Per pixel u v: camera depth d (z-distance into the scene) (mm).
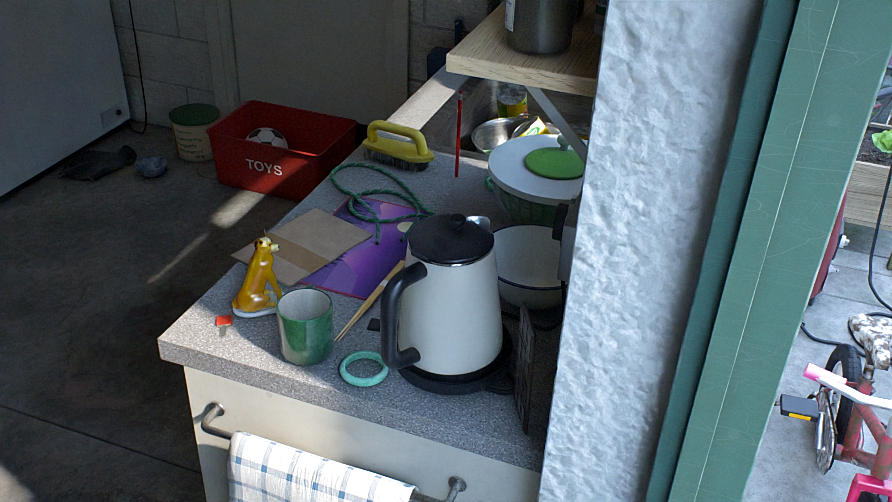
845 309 2981
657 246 828
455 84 2187
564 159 1564
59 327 2740
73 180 3527
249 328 1339
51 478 2230
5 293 2878
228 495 1458
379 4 3309
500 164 1566
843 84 651
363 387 1237
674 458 897
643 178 797
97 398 2481
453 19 3201
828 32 625
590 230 846
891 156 3143
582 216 841
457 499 1256
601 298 882
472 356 1208
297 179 3380
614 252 849
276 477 1265
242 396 1309
